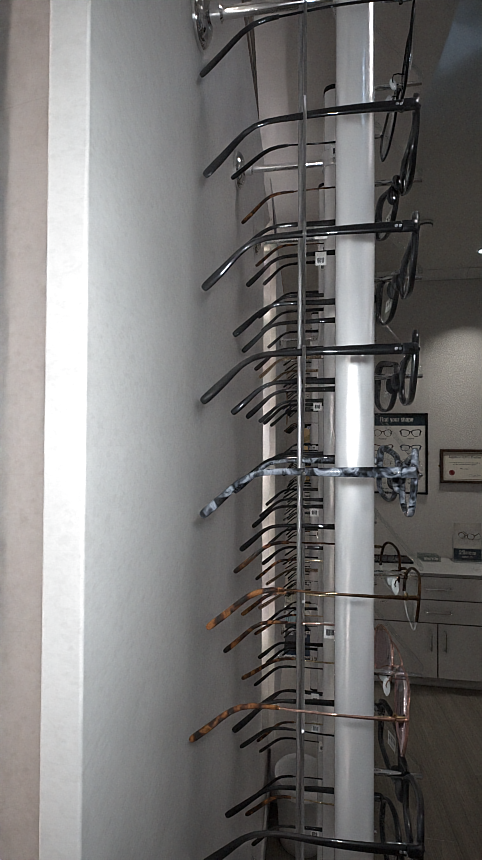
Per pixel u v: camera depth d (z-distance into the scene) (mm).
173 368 308
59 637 184
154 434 270
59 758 183
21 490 208
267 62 1337
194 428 368
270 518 1400
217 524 467
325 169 561
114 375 213
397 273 349
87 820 187
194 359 367
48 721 184
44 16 210
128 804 231
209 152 422
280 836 277
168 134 295
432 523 3689
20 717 206
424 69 1359
